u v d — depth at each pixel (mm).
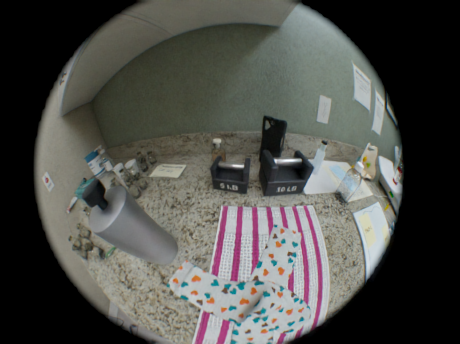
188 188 327
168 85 334
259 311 54
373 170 160
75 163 315
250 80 293
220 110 382
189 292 107
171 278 128
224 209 255
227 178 284
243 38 190
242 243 184
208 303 91
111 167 450
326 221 171
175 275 134
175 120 430
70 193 256
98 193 66
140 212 112
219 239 196
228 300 94
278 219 213
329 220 170
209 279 130
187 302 92
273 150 315
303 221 192
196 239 201
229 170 311
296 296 68
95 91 273
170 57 255
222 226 220
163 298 90
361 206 140
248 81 297
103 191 74
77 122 276
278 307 59
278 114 348
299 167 248
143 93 354
